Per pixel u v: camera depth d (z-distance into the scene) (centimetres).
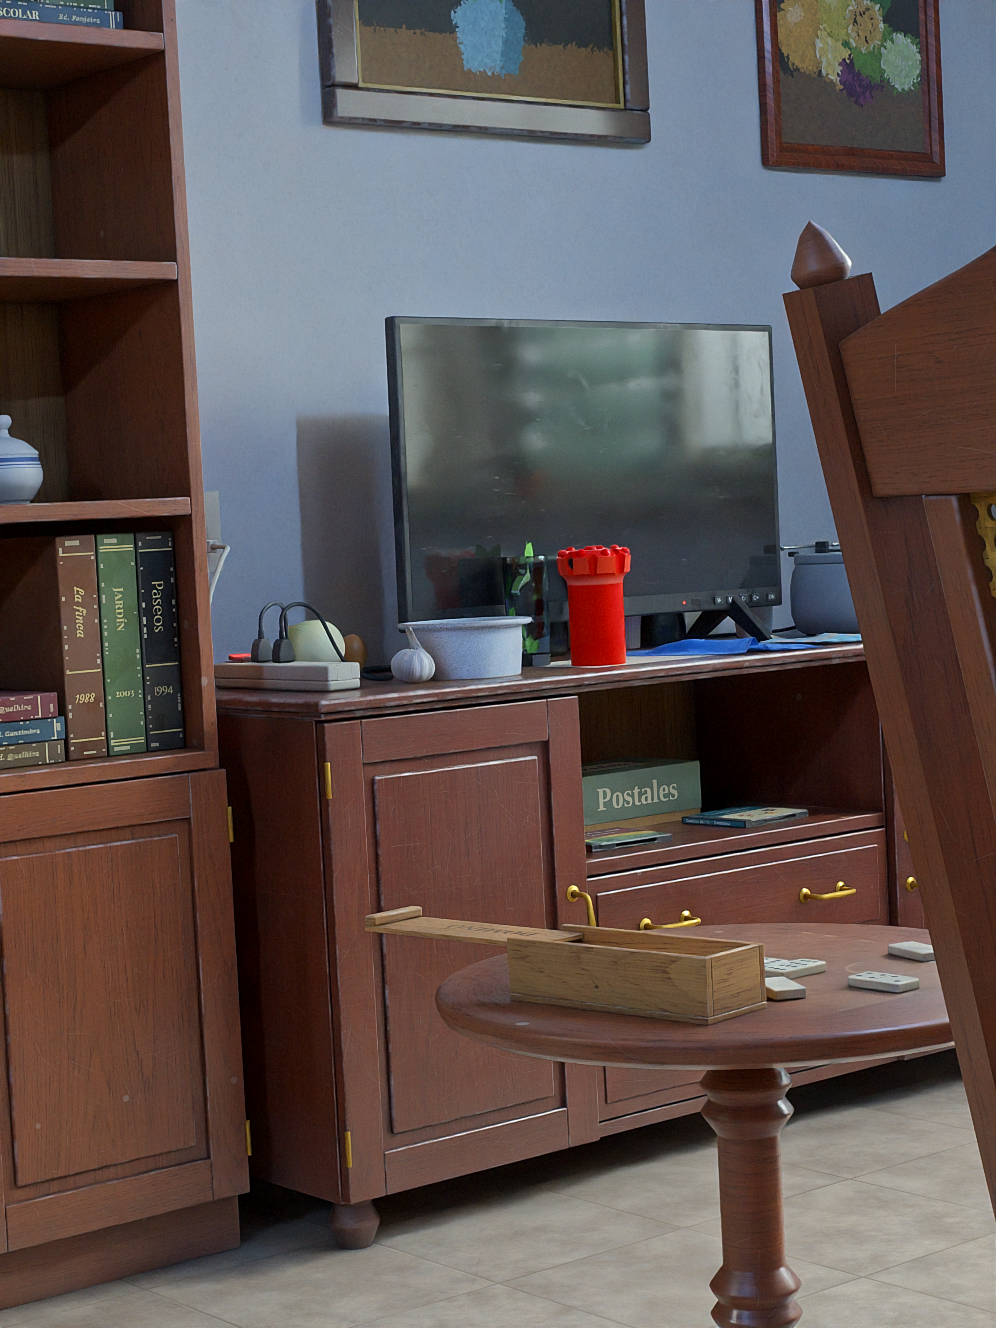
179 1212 314.1
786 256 422.7
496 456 353.3
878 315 147.7
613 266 398.3
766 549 387.1
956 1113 370.2
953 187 449.0
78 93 325.7
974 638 142.9
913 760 150.7
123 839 305.3
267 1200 341.7
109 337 324.3
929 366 139.0
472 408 350.5
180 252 310.7
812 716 382.8
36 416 332.0
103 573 309.0
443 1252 313.3
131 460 322.4
